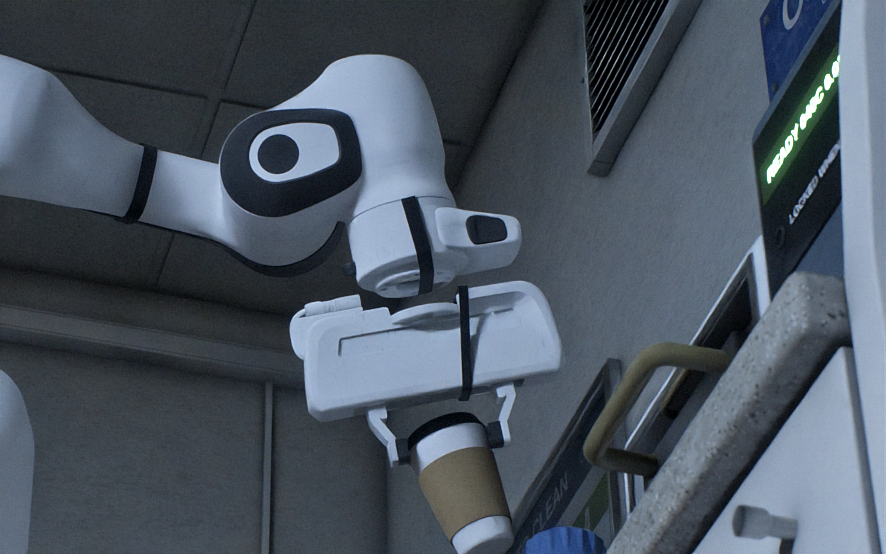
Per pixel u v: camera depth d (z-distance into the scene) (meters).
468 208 4.389
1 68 2.074
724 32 3.284
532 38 4.164
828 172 1.413
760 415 1.256
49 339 4.625
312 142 2.035
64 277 4.744
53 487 4.481
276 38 4.219
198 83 4.311
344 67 2.071
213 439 4.614
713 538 1.320
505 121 4.245
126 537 4.457
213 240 2.177
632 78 3.524
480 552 1.996
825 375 1.213
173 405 4.636
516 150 4.152
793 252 1.444
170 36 4.224
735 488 1.306
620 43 3.627
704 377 1.555
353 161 2.036
